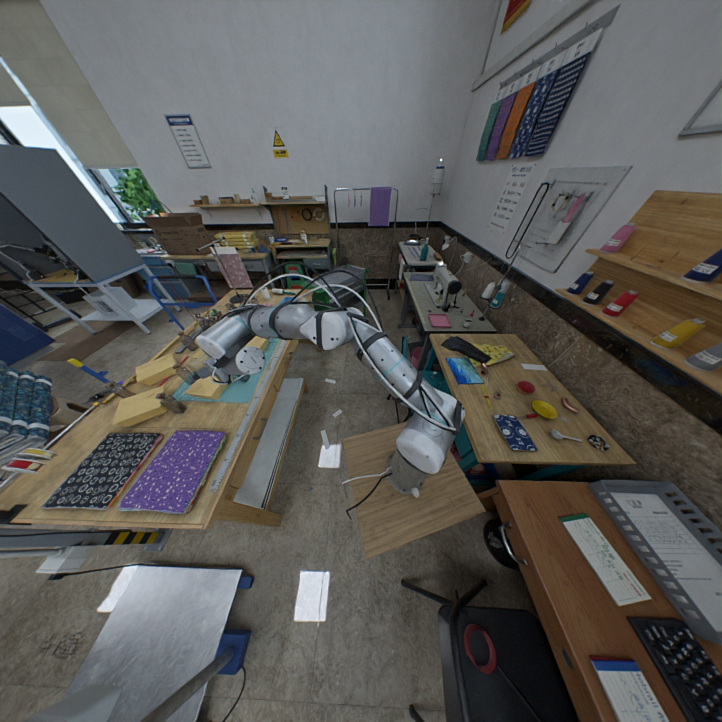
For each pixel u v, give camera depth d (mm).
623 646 476
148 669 816
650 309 752
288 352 1321
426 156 2372
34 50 1933
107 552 1132
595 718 425
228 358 576
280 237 3042
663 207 721
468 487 722
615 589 536
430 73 1950
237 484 793
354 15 1743
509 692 583
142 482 674
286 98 2084
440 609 696
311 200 2514
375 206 2526
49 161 1820
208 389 931
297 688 823
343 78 1984
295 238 3047
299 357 2314
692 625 486
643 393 765
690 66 671
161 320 2961
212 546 1143
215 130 2263
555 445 796
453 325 1461
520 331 1368
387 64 1919
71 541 802
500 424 840
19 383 1295
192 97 2095
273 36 1827
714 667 442
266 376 1066
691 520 643
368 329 536
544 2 1223
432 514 666
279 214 2801
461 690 419
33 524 1229
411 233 2956
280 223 2881
